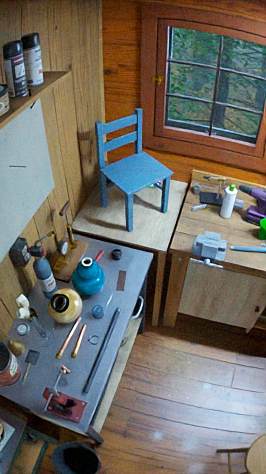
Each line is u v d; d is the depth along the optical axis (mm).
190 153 1936
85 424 1117
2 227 1143
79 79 1471
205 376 2088
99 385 1238
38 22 961
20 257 1294
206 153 1900
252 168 1866
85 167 1856
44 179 1369
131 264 1661
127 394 2004
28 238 1417
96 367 1274
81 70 1458
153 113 1812
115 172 1702
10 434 1106
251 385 2020
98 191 2042
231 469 1436
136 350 2228
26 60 892
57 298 1381
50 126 1353
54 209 1606
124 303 1508
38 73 946
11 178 1125
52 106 1316
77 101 1528
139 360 2176
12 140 1063
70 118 1513
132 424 1857
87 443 1747
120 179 1661
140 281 1592
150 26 1411
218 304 1967
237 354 2196
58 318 1357
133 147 2053
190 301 2033
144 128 1905
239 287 1789
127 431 1821
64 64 1286
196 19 1306
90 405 1176
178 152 1958
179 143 1909
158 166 1742
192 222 1810
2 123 799
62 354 1326
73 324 1428
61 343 1361
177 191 2049
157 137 1925
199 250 1656
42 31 1018
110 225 1843
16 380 1209
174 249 1681
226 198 1735
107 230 1817
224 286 1823
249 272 1678
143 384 2055
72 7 1125
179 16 1319
